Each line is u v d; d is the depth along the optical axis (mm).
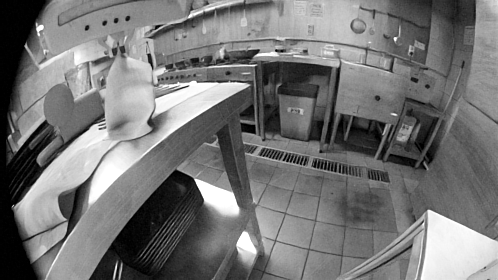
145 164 108
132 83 131
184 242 318
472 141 378
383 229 841
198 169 1268
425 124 1586
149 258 215
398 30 1136
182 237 329
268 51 1678
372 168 1339
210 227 369
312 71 1753
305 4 1299
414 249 193
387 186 1154
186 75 1443
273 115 2119
